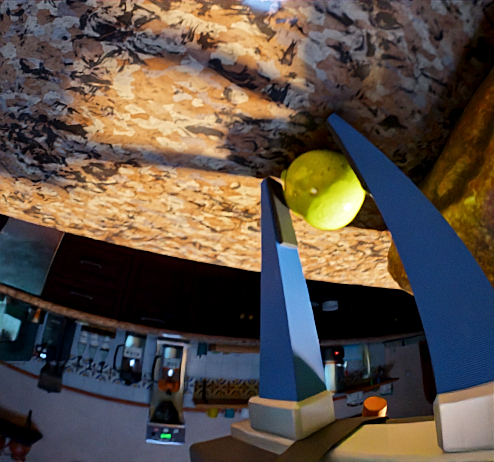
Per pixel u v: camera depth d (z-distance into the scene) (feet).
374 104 0.208
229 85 0.207
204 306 4.623
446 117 0.197
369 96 0.201
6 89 0.165
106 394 4.339
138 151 0.284
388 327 5.944
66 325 4.049
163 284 4.562
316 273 0.643
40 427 3.037
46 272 3.675
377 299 6.385
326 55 0.171
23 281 3.351
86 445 3.335
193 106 0.229
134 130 0.253
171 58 0.179
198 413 4.919
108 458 3.357
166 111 0.233
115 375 4.709
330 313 6.820
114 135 0.258
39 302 3.236
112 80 0.193
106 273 4.215
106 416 4.029
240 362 6.065
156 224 0.445
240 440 0.183
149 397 4.720
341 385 5.405
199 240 0.494
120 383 4.645
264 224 0.274
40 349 3.240
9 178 0.312
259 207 0.385
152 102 0.222
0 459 1.926
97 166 0.305
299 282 0.235
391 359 7.738
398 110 0.207
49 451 2.765
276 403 0.170
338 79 0.191
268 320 0.221
